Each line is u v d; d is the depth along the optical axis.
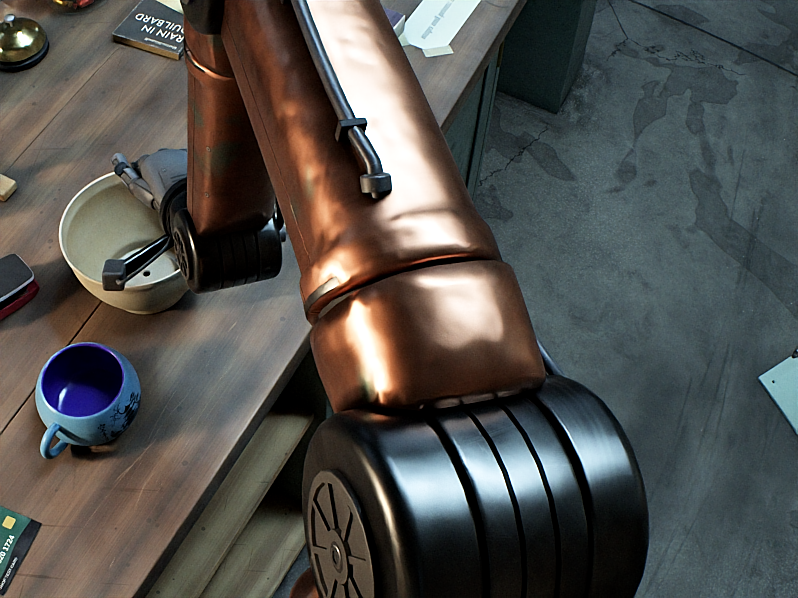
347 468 0.368
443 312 0.366
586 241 2.193
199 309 1.140
